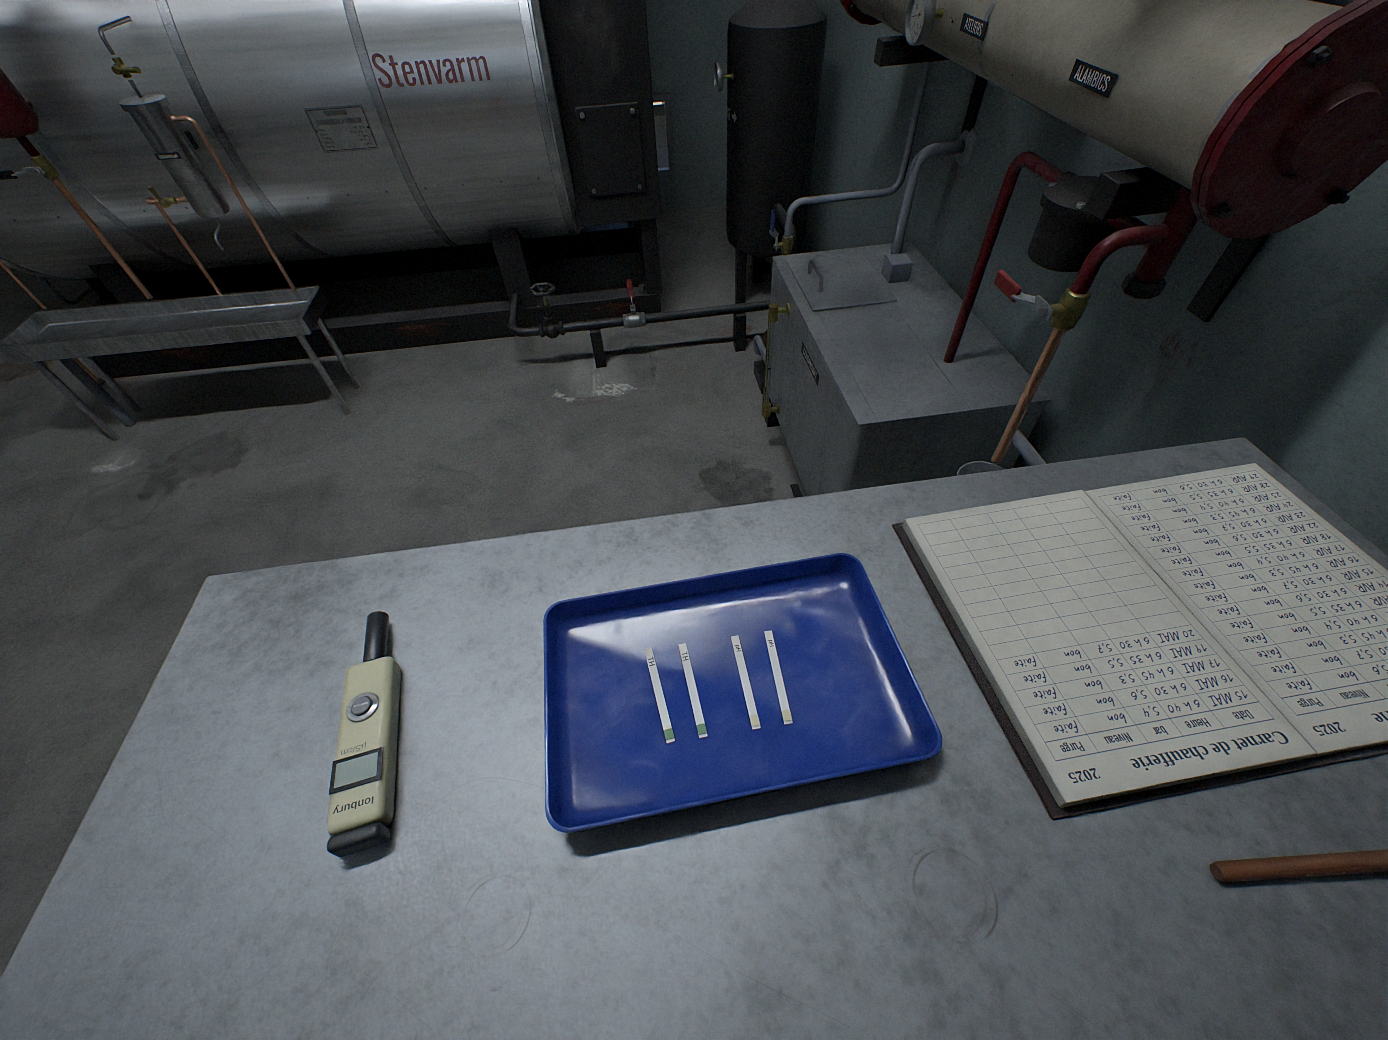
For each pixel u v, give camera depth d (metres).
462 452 1.983
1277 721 0.395
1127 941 0.333
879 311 1.433
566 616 0.474
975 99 1.374
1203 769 0.377
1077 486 0.559
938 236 1.615
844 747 0.403
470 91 1.705
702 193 3.191
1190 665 0.423
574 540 0.539
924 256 1.702
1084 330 1.146
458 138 1.782
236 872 0.373
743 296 2.497
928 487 0.565
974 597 0.466
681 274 2.748
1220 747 0.385
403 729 0.428
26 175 1.717
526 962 0.336
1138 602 0.458
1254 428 0.859
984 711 0.420
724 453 1.928
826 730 0.411
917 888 0.352
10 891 1.181
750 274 2.721
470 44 1.647
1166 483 0.542
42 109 1.620
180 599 1.627
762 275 2.710
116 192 1.781
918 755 0.393
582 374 2.253
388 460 1.970
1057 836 0.367
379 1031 0.320
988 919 0.341
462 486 1.875
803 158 2.090
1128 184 0.725
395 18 1.606
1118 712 0.402
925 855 0.363
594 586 0.505
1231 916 0.339
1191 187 0.620
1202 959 0.327
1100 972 0.324
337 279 2.816
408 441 2.031
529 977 0.332
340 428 2.092
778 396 1.787
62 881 0.375
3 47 1.551
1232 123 0.564
